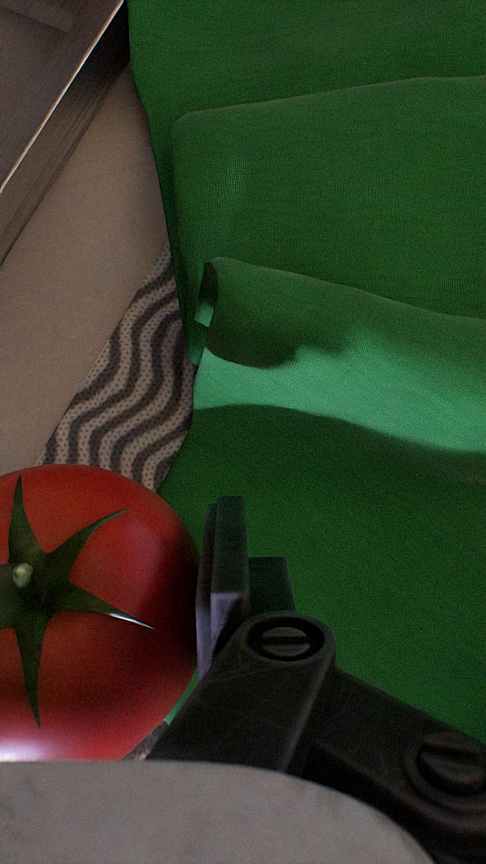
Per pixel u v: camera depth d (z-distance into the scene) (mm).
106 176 211
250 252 173
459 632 159
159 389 192
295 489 175
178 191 169
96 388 195
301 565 165
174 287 198
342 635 156
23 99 215
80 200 211
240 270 125
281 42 204
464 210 171
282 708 58
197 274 176
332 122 167
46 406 197
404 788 55
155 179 208
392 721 64
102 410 193
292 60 197
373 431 156
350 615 160
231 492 177
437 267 170
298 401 158
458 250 170
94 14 198
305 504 173
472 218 170
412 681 152
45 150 199
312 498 173
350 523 171
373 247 171
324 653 67
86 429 193
